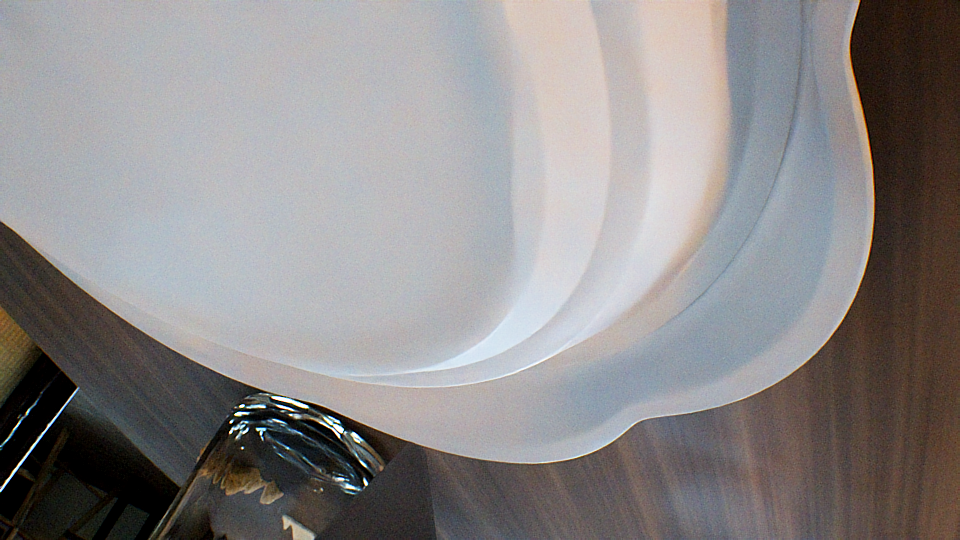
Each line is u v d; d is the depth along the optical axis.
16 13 0.146
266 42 0.124
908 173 0.132
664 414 0.173
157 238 0.188
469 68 0.111
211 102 0.141
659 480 0.243
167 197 0.172
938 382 0.164
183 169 0.161
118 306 0.265
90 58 0.147
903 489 0.196
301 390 0.247
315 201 0.149
